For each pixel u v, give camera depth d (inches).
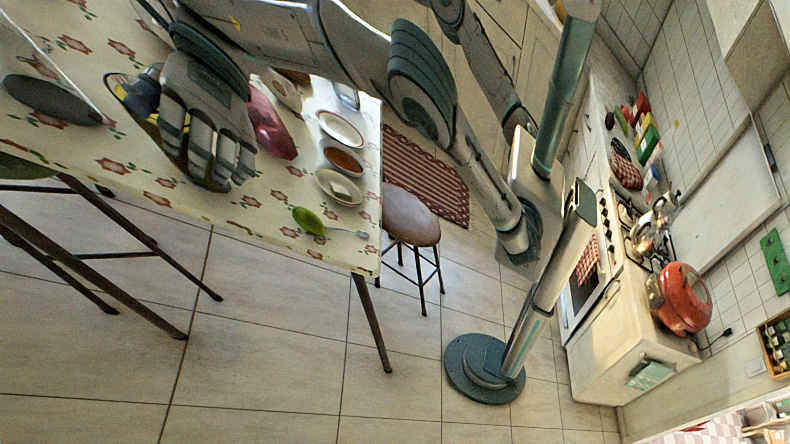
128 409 36.65
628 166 61.84
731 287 56.32
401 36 15.81
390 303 57.63
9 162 27.03
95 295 36.38
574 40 21.38
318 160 30.62
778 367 46.48
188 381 39.77
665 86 74.63
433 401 56.73
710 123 62.39
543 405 73.04
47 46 22.69
